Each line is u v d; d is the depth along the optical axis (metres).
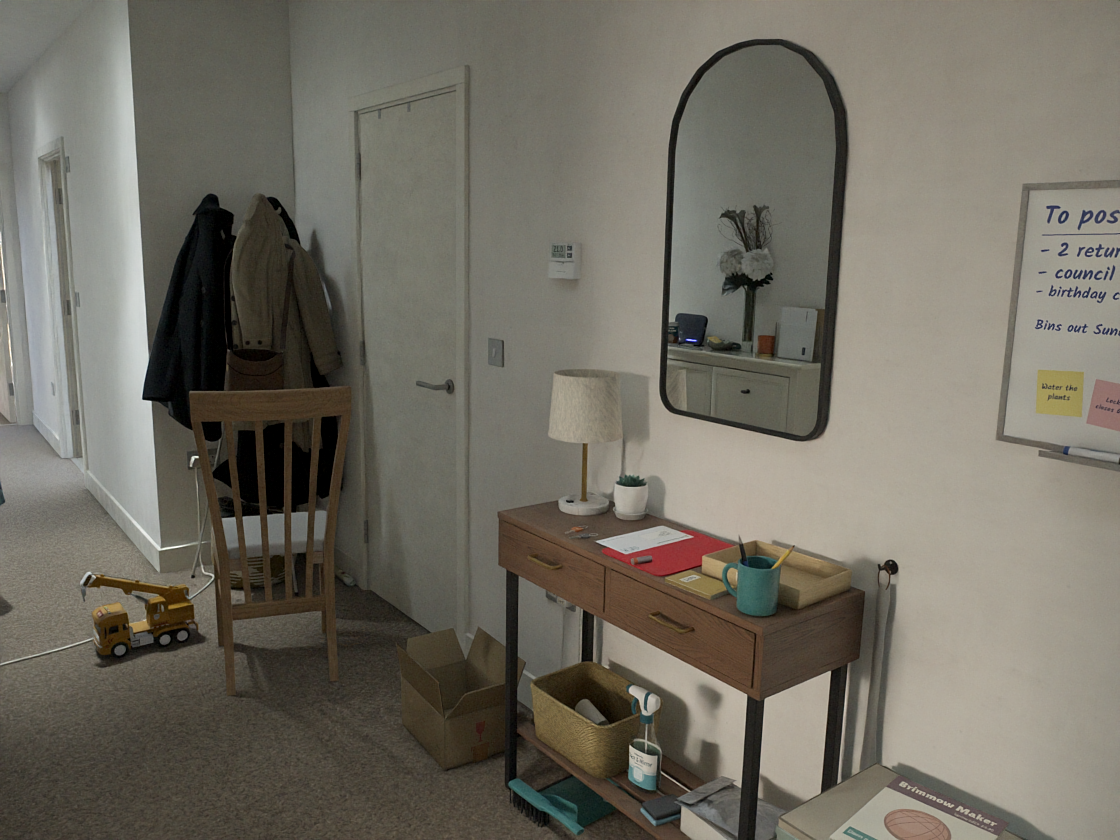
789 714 2.088
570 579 2.150
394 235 3.430
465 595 3.228
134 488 4.419
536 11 2.596
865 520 1.873
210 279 3.598
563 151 2.559
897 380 1.783
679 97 2.180
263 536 3.005
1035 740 1.625
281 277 3.685
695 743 2.354
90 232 4.706
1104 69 1.430
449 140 3.047
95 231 4.597
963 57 1.613
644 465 2.411
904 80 1.708
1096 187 1.446
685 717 2.375
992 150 1.588
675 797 2.139
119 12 3.776
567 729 2.309
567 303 2.611
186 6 3.787
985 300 1.625
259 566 3.878
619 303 2.429
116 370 4.496
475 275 2.995
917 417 1.756
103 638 3.211
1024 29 1.523
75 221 5.024
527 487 2.868
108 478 4.948
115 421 4.639
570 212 2.560
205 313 3.592
